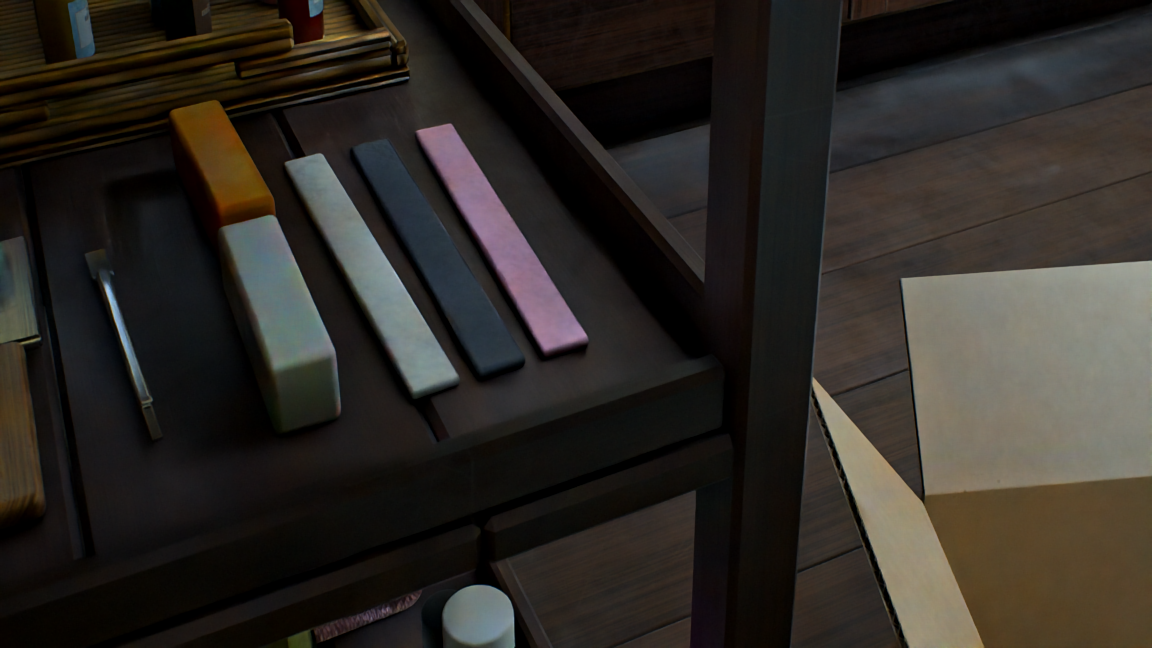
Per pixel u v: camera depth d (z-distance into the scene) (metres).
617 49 1.631
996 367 0.956
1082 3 2.038
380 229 0.588
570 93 1.709
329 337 0.480
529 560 1.160
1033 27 2.013
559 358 0.514
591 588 1.134
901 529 0.834
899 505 0.869
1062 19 2.033
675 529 1.189
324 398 0.478
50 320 0.538
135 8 0.762
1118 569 0.980
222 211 0.548
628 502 0.465
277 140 0.653
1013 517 0.949
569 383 0.501
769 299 0.452
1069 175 1.682
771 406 0.472
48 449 0.473
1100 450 0.948
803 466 0.491
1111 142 1.749
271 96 0.675
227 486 0.458
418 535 0.439
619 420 0.455
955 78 1.900
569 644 1.085
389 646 0.834
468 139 0.653
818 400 0.854
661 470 0.467
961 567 0.964
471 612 0.585
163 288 0.553
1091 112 1.817
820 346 1.401
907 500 0.898
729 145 0.441
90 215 0.599
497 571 0.852
